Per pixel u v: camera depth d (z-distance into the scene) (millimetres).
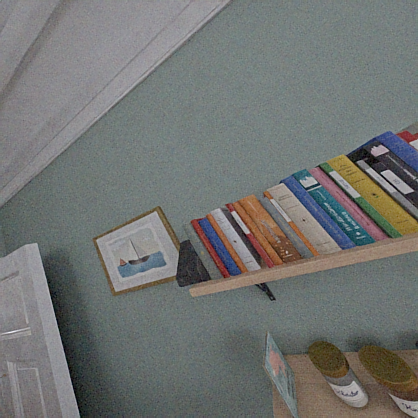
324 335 405
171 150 641
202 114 595
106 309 725
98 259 772
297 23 484
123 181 740
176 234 604
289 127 472
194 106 612
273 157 484
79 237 845
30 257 678
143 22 712
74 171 907
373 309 372
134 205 702
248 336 477
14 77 786
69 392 544
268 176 486
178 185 616
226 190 537
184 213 596
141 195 689
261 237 313
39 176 1070
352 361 360
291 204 295
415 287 348
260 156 500
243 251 328
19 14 620
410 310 349
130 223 683
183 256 388
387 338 360
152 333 615
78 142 912
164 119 668
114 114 801
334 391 303
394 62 388
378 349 306
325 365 313
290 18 493
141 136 714
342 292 397
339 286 400
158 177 658
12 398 638
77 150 910
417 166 233
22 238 1104
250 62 535
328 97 438
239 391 476
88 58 793
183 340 561
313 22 467
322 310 410
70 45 744
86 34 726
